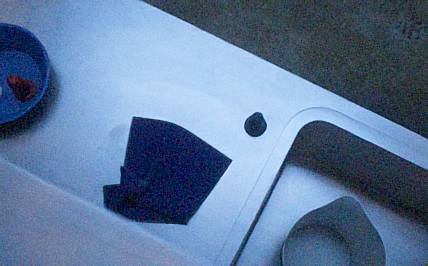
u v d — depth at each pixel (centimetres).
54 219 42.1
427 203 131.1
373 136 112.9
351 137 115.4
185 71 115.3
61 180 110.9
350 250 136.4
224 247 108.5
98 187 110.7
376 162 122.0
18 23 117.1
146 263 41.5
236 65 115.7
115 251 41.6
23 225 42.0
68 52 116.0
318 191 140.5
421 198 129.8
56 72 115.1
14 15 117.4
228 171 111.5
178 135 112.6
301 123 113.3
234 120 113.4
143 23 117.3
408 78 207.3
